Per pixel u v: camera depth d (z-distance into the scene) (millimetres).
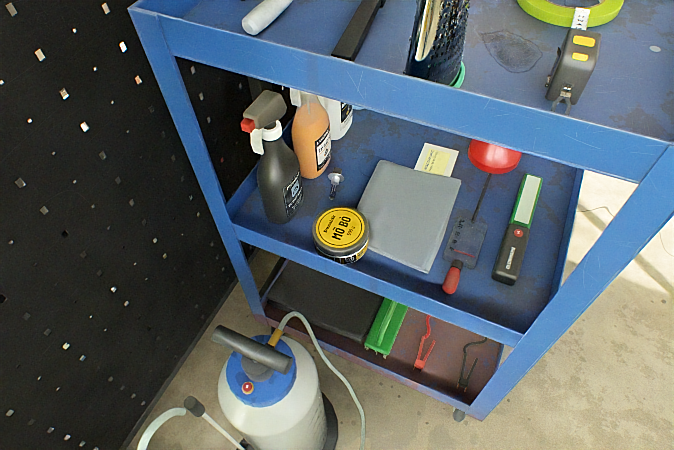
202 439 1049
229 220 759
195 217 862
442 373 1022
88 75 551
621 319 1194
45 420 677
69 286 634
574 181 862
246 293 993
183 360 1010
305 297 1123
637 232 416
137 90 629
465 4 390
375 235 783
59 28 499
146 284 792
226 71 800
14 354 587
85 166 592
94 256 658
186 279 905
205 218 895
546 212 822
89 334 702
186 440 1048
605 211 1403
